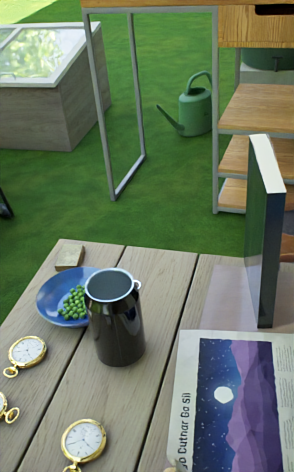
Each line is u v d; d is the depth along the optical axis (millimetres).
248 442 502
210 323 640
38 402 569
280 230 528
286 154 2238
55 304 691
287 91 2281
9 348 641
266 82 3095
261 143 591
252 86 2374
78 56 3010
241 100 2243
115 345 564
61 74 2809
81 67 3064
